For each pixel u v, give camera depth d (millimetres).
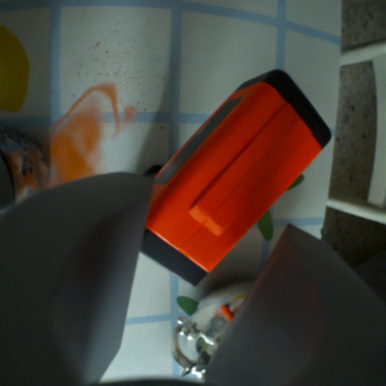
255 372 67
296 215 291
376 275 901
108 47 190
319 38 227
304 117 103
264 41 217
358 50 433
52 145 206
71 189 57
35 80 184
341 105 1052
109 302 72
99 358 84
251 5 202
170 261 120
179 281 282
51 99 193
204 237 118
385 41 378
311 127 106
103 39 186
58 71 186
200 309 246
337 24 225
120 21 184
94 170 223
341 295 52
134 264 79
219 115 116
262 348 69
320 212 299
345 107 1060
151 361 311
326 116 259
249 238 286
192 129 232
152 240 114
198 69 214
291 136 106
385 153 473
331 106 256
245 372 74
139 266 265
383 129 464
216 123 111
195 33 202
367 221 1317
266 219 283
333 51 235
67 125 204
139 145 226
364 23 935
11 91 181
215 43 209
